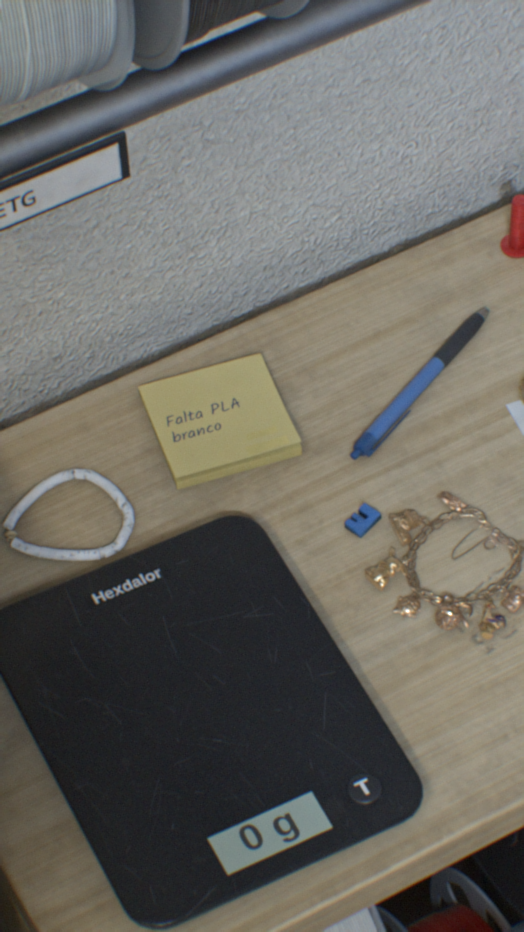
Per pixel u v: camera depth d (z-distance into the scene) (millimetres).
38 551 1481
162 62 1122
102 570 1457
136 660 1421
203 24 1101
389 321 1586
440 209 1658
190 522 1498
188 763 1381
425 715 1416
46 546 1490
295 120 1523
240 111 1493
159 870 1342
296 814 1360
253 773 1376
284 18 1163
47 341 1552
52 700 1406
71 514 1504
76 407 1551
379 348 1573
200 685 1410
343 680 1409
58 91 1405
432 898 2012
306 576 1473
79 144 1139
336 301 1596
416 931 1921
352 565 1477
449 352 1560
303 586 1469
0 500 1511
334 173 1577
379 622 1453
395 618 1455
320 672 1413
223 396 1544
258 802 1365
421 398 1549
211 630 1431
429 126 1592
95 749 1387
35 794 1392
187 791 1370
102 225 1502
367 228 1633
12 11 1036
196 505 1505
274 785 1371
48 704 1405
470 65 1570
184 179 1510
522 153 1660
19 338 1536
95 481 1512
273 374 1563
